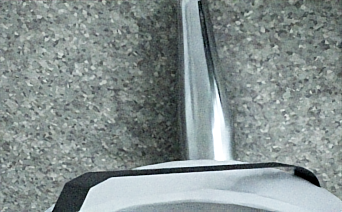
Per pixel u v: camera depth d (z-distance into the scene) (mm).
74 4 337
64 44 351
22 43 354
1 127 386
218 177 162
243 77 347
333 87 343
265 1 323
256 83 347
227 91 352
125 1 333
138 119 370
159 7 332
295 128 359
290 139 363
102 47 348
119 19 338
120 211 122
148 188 160
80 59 354
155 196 124
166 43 342
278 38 332
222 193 124
